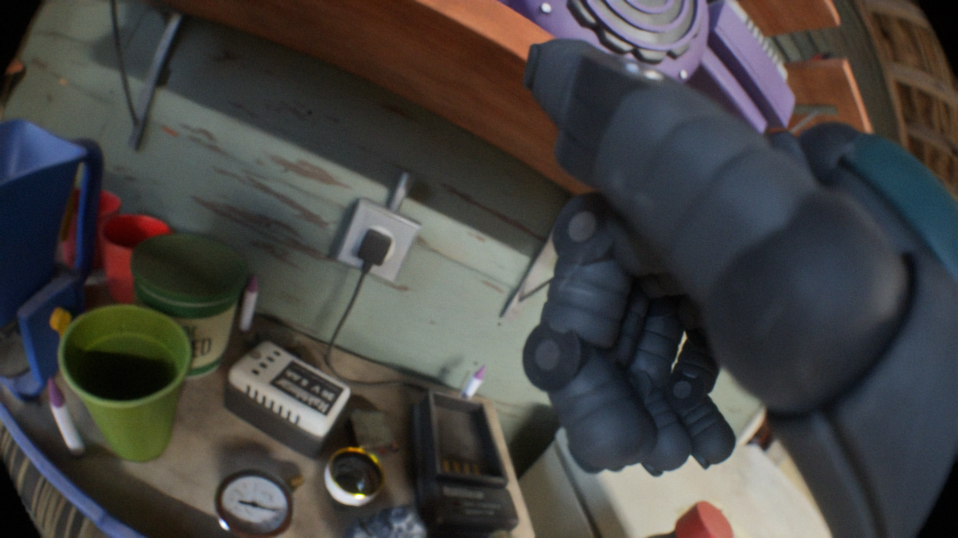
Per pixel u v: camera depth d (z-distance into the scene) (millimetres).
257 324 412
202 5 205
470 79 190
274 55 333
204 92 325
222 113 342
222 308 269
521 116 219
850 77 222
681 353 81
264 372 275
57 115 224
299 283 448
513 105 202
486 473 351
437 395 419
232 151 360
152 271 215
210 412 250
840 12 400
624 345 67
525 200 468
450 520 250
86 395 99
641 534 299
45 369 109
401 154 412
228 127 349
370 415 351
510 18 118
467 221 466
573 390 51
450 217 459
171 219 370
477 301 511
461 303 505
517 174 456
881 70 488
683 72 175
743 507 424
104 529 72
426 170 425
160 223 318
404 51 187
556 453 501
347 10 144
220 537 154
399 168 425
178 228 377
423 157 419
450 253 471
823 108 313
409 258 469
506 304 524
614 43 157
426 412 388
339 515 239
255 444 255
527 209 472
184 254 267
